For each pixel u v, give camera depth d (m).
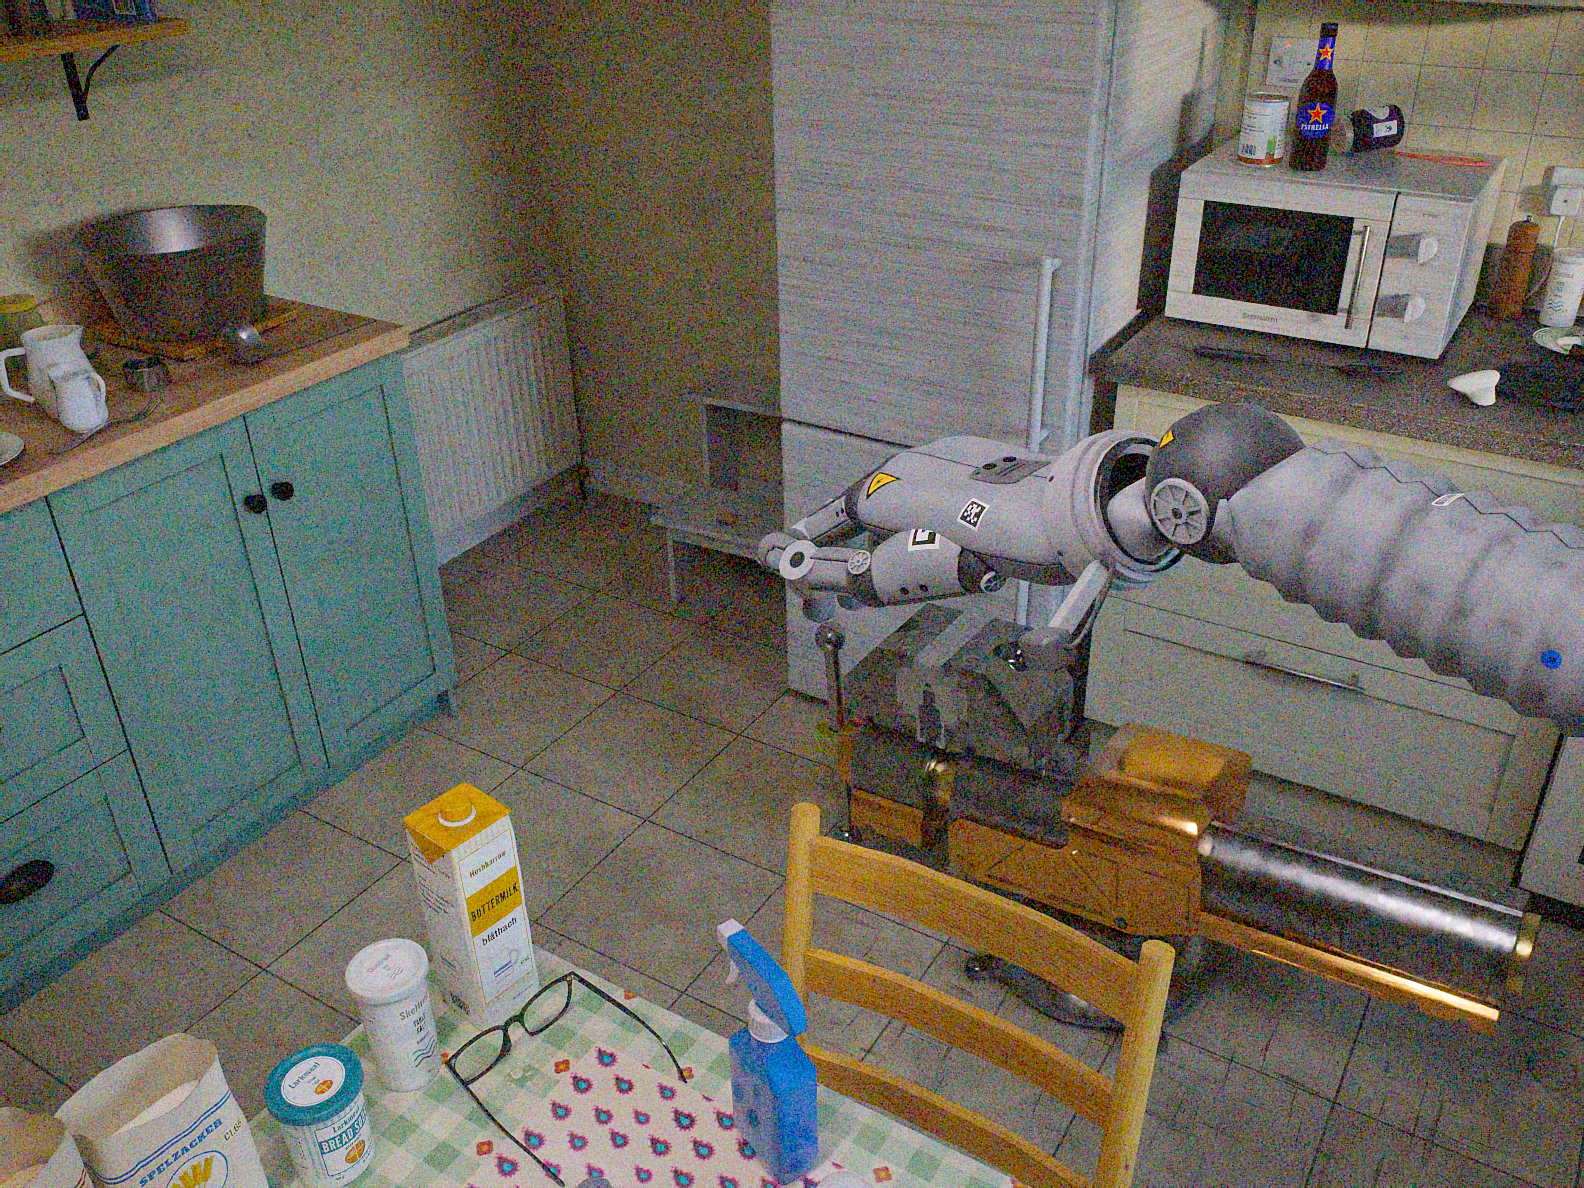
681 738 2.927
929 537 0.810
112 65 2.541
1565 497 2.054
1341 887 1.946
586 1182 0.858
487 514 3.715
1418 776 2.386
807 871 1.317
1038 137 2.151
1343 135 2.352
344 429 2.525
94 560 2.151
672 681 3.117
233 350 2.345
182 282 2.362
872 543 0.996
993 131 2.186
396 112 3.128
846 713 2.994
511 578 3.548
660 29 3.200
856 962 1.344
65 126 2.495
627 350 3.704
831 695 2.436
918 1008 1.319
